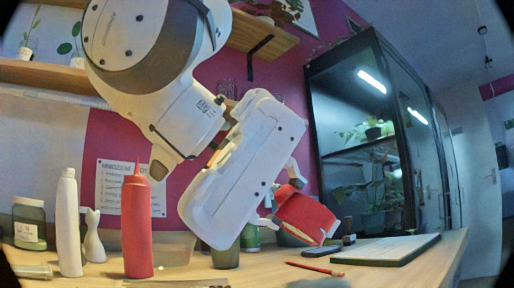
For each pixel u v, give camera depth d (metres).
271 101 0.315
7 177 0.381
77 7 0.583
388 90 0.836
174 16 0.124
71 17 0.577
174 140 0.244
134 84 0.146
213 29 0.166
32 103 0.470
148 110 0.235
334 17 1.736
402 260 0.297
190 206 0.246
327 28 1.580
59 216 0.255
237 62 0.975
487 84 3.259
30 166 0.440
